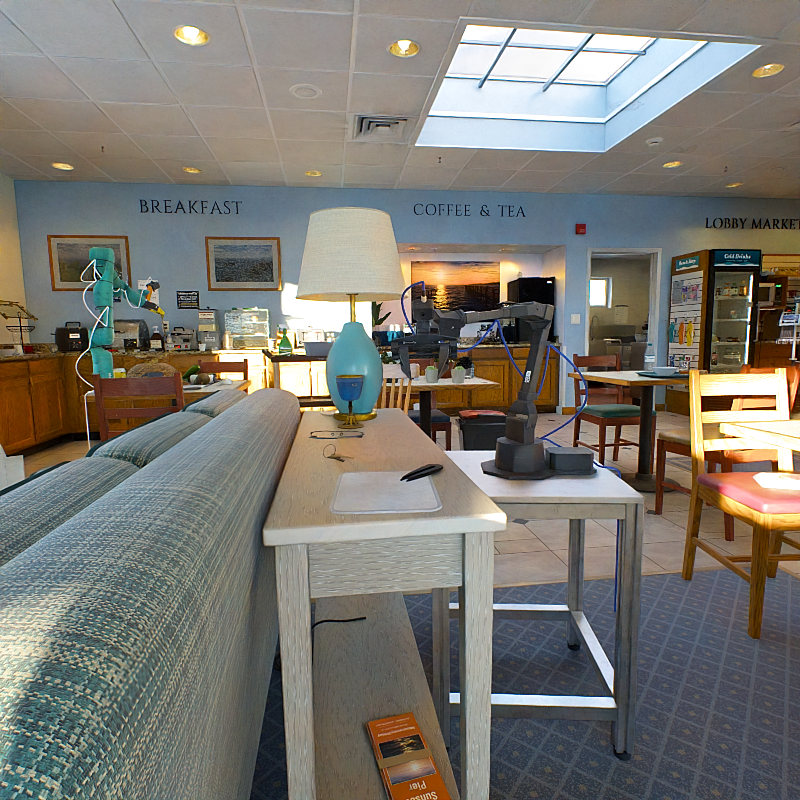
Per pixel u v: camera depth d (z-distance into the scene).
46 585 0.353
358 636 1.453
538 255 7.090
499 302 7.053
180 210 5.759
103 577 0.373
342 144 4.627
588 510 1.179
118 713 0.283
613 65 4.563
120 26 2.844
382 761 1.007
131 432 0.890
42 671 0.278
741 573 1.786
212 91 3.603
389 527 0.686
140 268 5.772
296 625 0.704
